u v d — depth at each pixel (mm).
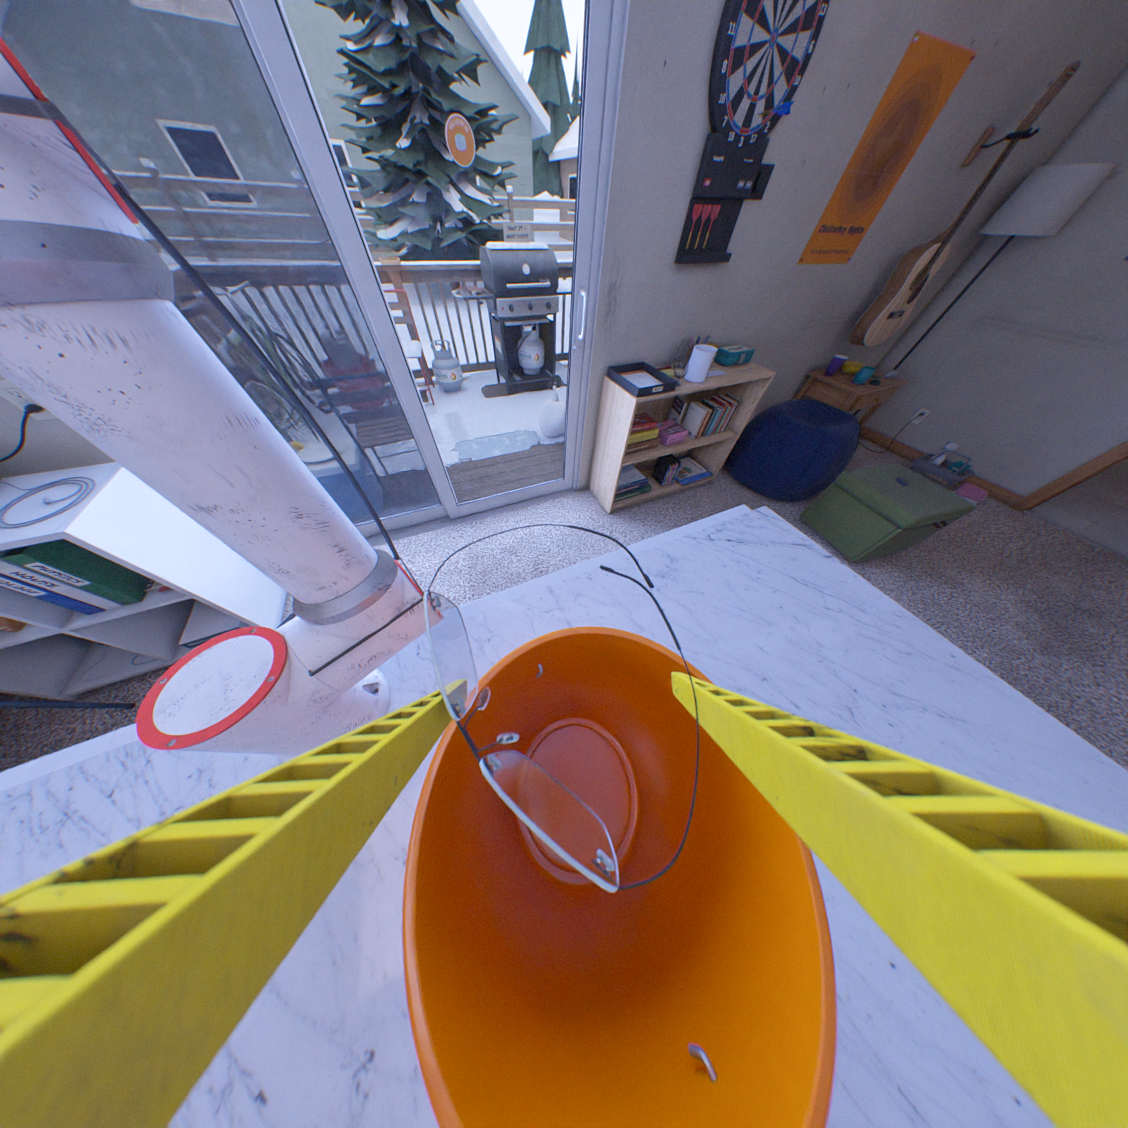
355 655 338
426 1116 263
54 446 990
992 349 2059
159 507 1064
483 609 578
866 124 1245
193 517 226
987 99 1370
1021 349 1967
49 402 167
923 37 1122
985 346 2080
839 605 602
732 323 1670
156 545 1014
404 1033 287
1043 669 1400
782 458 1933
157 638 1245
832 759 61
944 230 1804
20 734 1145
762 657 528
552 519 1970
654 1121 148
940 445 2381
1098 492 2297
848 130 1233
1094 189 1581
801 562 673
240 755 420
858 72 1117
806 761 56
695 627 562
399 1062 278
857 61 1094
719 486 2251
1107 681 1375
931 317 2247
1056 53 1351
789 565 667
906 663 529
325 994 299
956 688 504
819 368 2280
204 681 288
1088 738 1224
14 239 134
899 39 1099
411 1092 269
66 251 144
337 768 62
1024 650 1458
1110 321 1713
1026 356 1959
